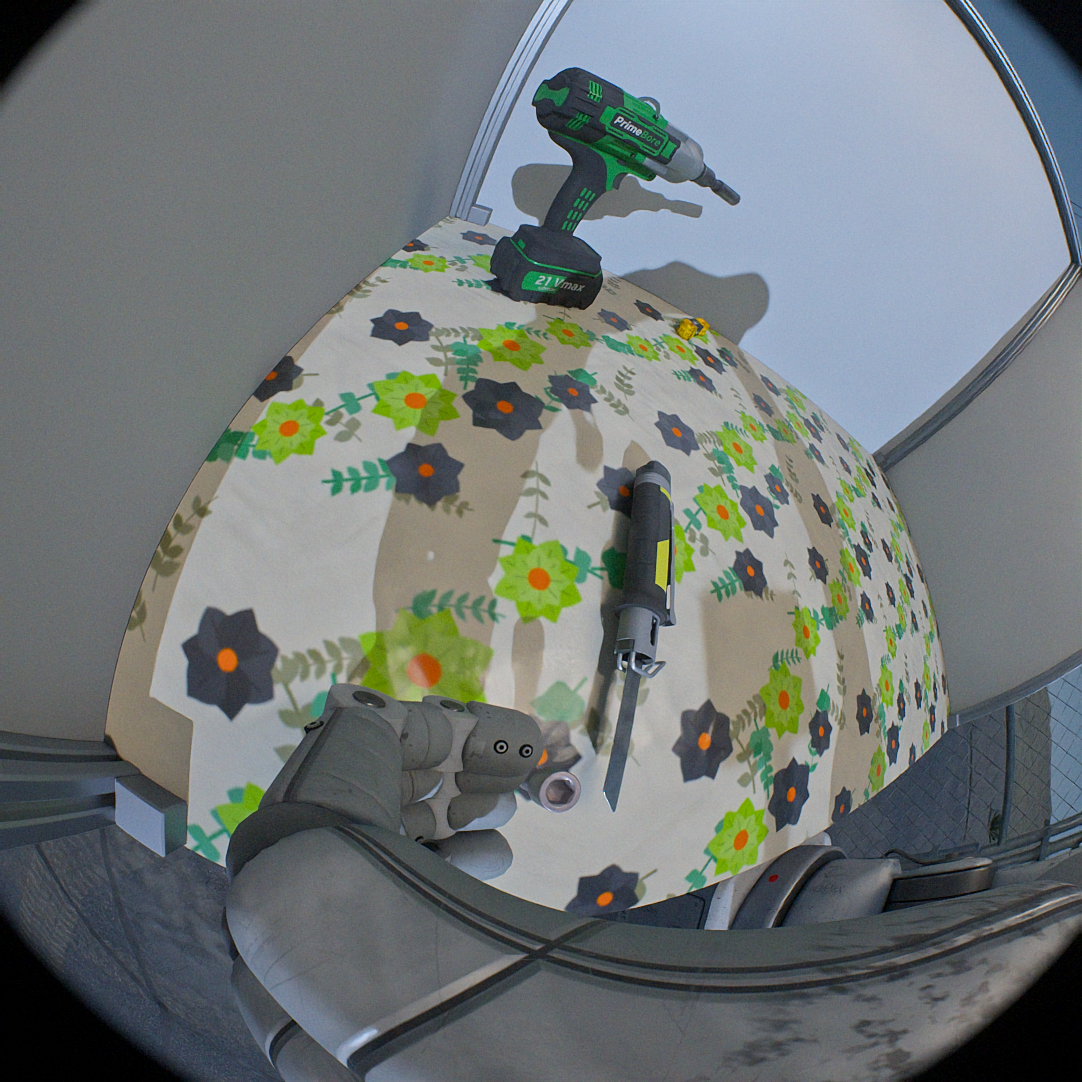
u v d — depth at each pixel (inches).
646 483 9.86
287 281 6.79
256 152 3.14
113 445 3.07
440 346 10.90
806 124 9.62
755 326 22.24
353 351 9.42
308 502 6.87
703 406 15.72
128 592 3.82
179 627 4.41
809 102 8.26
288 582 5.93
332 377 8.68
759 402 19.50
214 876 10.26
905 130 6.17
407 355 10.15
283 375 8.06
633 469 11.36
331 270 8.72
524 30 7.59
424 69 5.42
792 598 11.56
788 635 10.51
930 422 23.84
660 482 9.90
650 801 6.23
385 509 7.56
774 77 7.76
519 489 9.25
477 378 10.75
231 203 3.48
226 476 6.23
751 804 6.80
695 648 8.82
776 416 19.71
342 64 2.97
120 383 2.88
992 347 14.71
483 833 3.51
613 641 8.07
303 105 3.19
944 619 19.15
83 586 2.51
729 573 10.77
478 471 9.04
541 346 12.97
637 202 16.80
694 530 11.09
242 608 5.26
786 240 16.49
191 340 4.36
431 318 11.50
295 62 2.00
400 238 12.71
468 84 8.37
